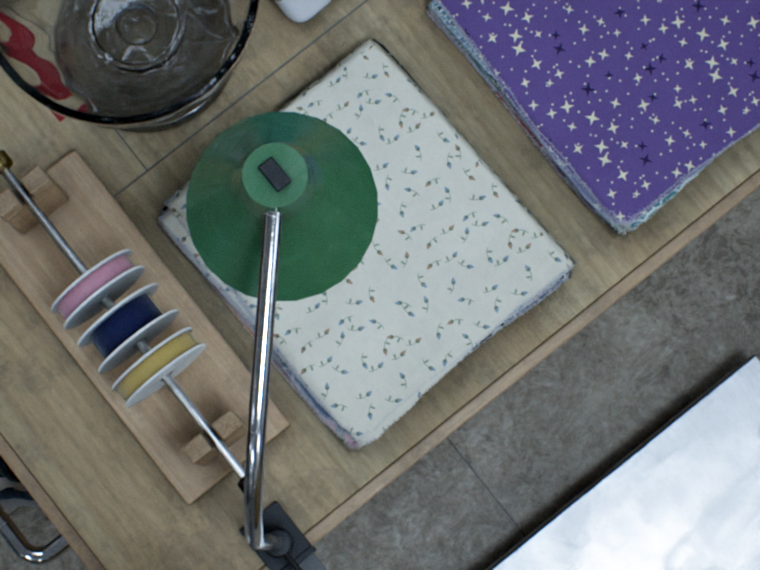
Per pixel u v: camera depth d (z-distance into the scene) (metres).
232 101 1.709
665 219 1.701
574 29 1.680
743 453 2.394
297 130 1.278
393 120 1.675
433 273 1.664
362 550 2.461
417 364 1.655
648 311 2.497
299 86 1.711
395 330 1.658
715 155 1.672
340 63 1.682
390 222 1.669
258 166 1.200
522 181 1.703
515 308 1.661
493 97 1.711
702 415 2.399
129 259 1.581
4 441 1.675
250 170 1.199
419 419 1.680
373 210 1.302
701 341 2.493
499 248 1.667
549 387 2.485
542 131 1.676
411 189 1.673
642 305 2.498
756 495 2.389
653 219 1.701
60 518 1.668
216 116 1.707
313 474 1.674
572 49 1.679
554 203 1.701
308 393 1.663
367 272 1.664
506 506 2.468
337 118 1.680
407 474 2.471
